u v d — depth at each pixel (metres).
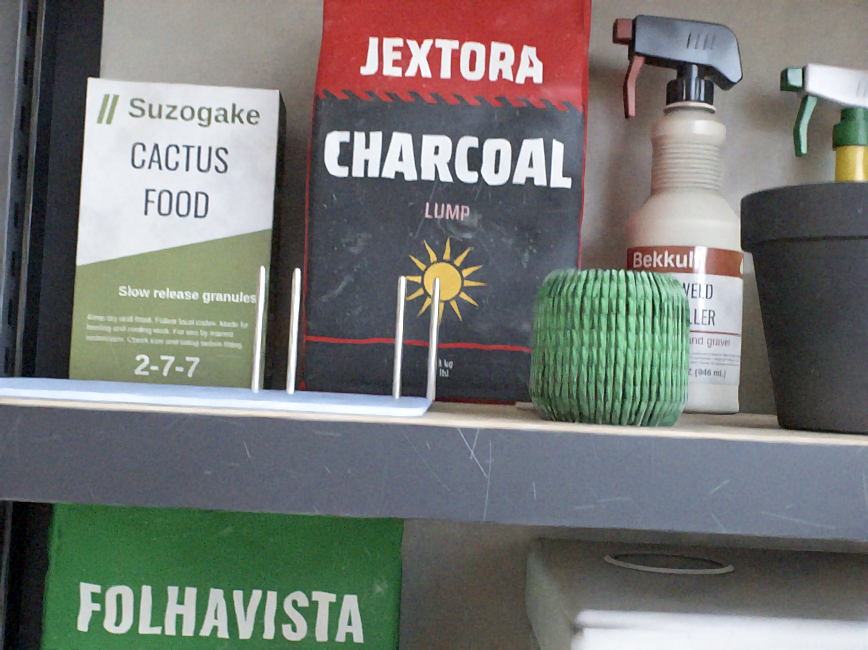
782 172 0.967
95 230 0.851
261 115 0.861
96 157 0.853
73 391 0.523
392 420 0.499
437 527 0.950
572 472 0.498
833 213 0.548
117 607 0.797
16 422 0.493
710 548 0.876
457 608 0.947
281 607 0.802
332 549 0.810
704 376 0.834
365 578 0.807
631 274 0.536
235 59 0.960
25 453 0.493
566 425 0.507
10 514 0.901
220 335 0.853
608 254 0.961
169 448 0.494
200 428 0.495
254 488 0.494
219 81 0.959
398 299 0.697
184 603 0.799
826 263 0.557
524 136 0.812
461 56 0.814
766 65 0.970
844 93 0.899
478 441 0.497
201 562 0.803
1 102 0.948
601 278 0.536
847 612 0.647
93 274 0.850
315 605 0.802
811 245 0.561
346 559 0.809
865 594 0.708
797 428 0.583
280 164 0.890
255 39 0.961
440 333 0.807
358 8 0.822
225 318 0.854
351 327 0.807
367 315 0.807
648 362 0.531
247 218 0.857
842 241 0.551
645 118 0.966
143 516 0.807
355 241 0.808
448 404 0.754
